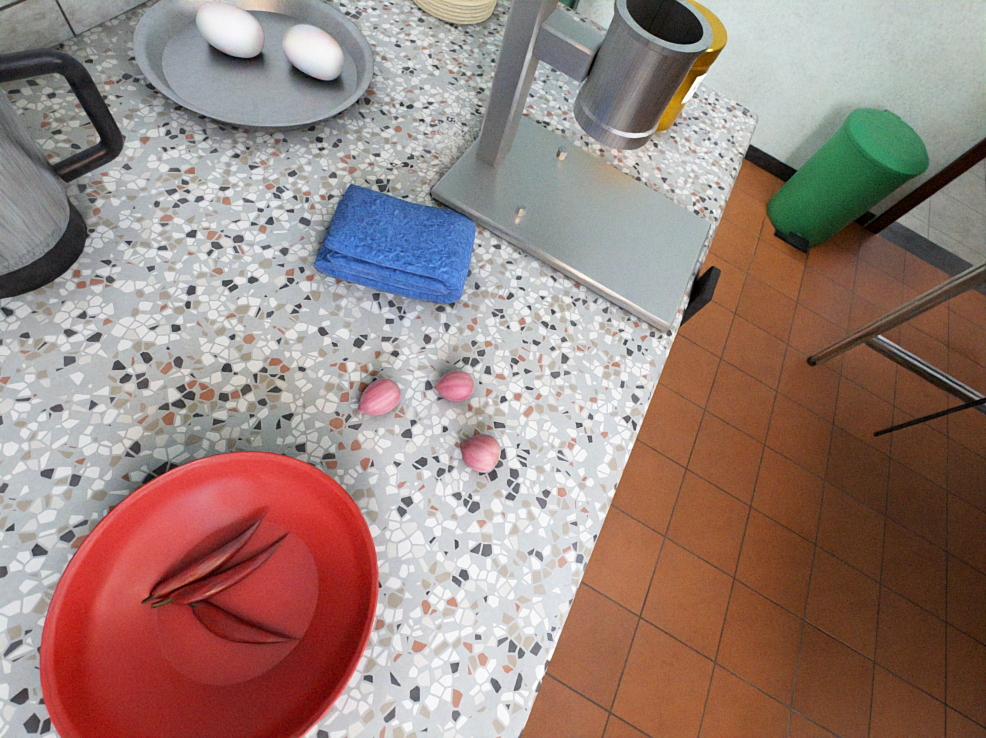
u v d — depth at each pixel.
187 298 0.354
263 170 0.419
